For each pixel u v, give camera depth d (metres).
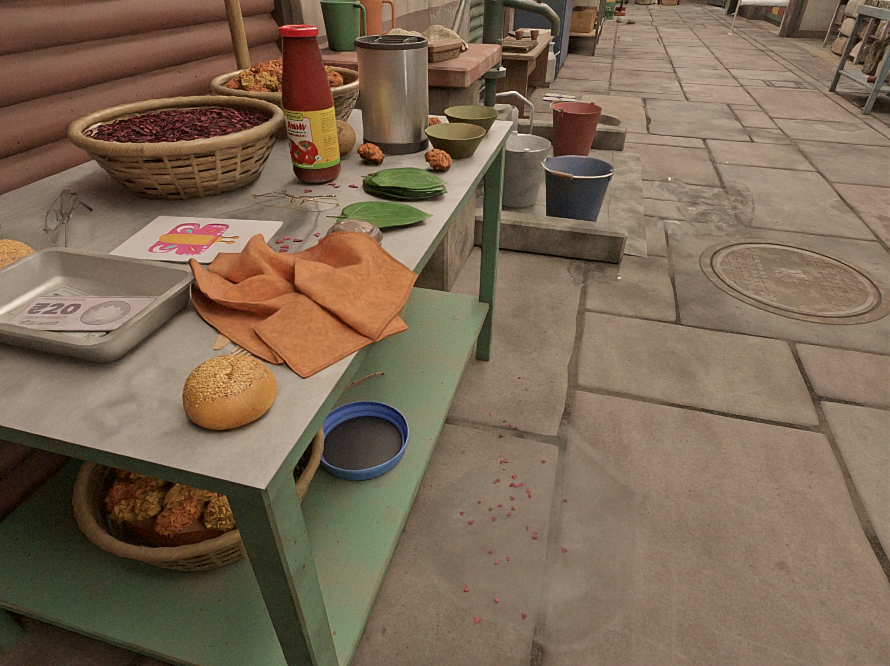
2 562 0.822
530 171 2.375
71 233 0.713
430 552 1.065
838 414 1.401
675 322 1.754
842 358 1.599
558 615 0.965
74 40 1.005
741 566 1.048
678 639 0.934
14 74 0.907
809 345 1.653
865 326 1.739
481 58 1.534
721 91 4.779
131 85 1.144
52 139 0.992
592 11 6.295
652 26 9.245
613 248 2.025
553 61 4.890
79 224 0.737
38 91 0.948
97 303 0.560
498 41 2.600
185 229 0.723
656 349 1.624
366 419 1.079
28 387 0.462
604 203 2.546
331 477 0.962
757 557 1.064
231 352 0.503
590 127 2.942
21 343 0.497
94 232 0.716
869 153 3.300
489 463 1.253
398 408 1.110
